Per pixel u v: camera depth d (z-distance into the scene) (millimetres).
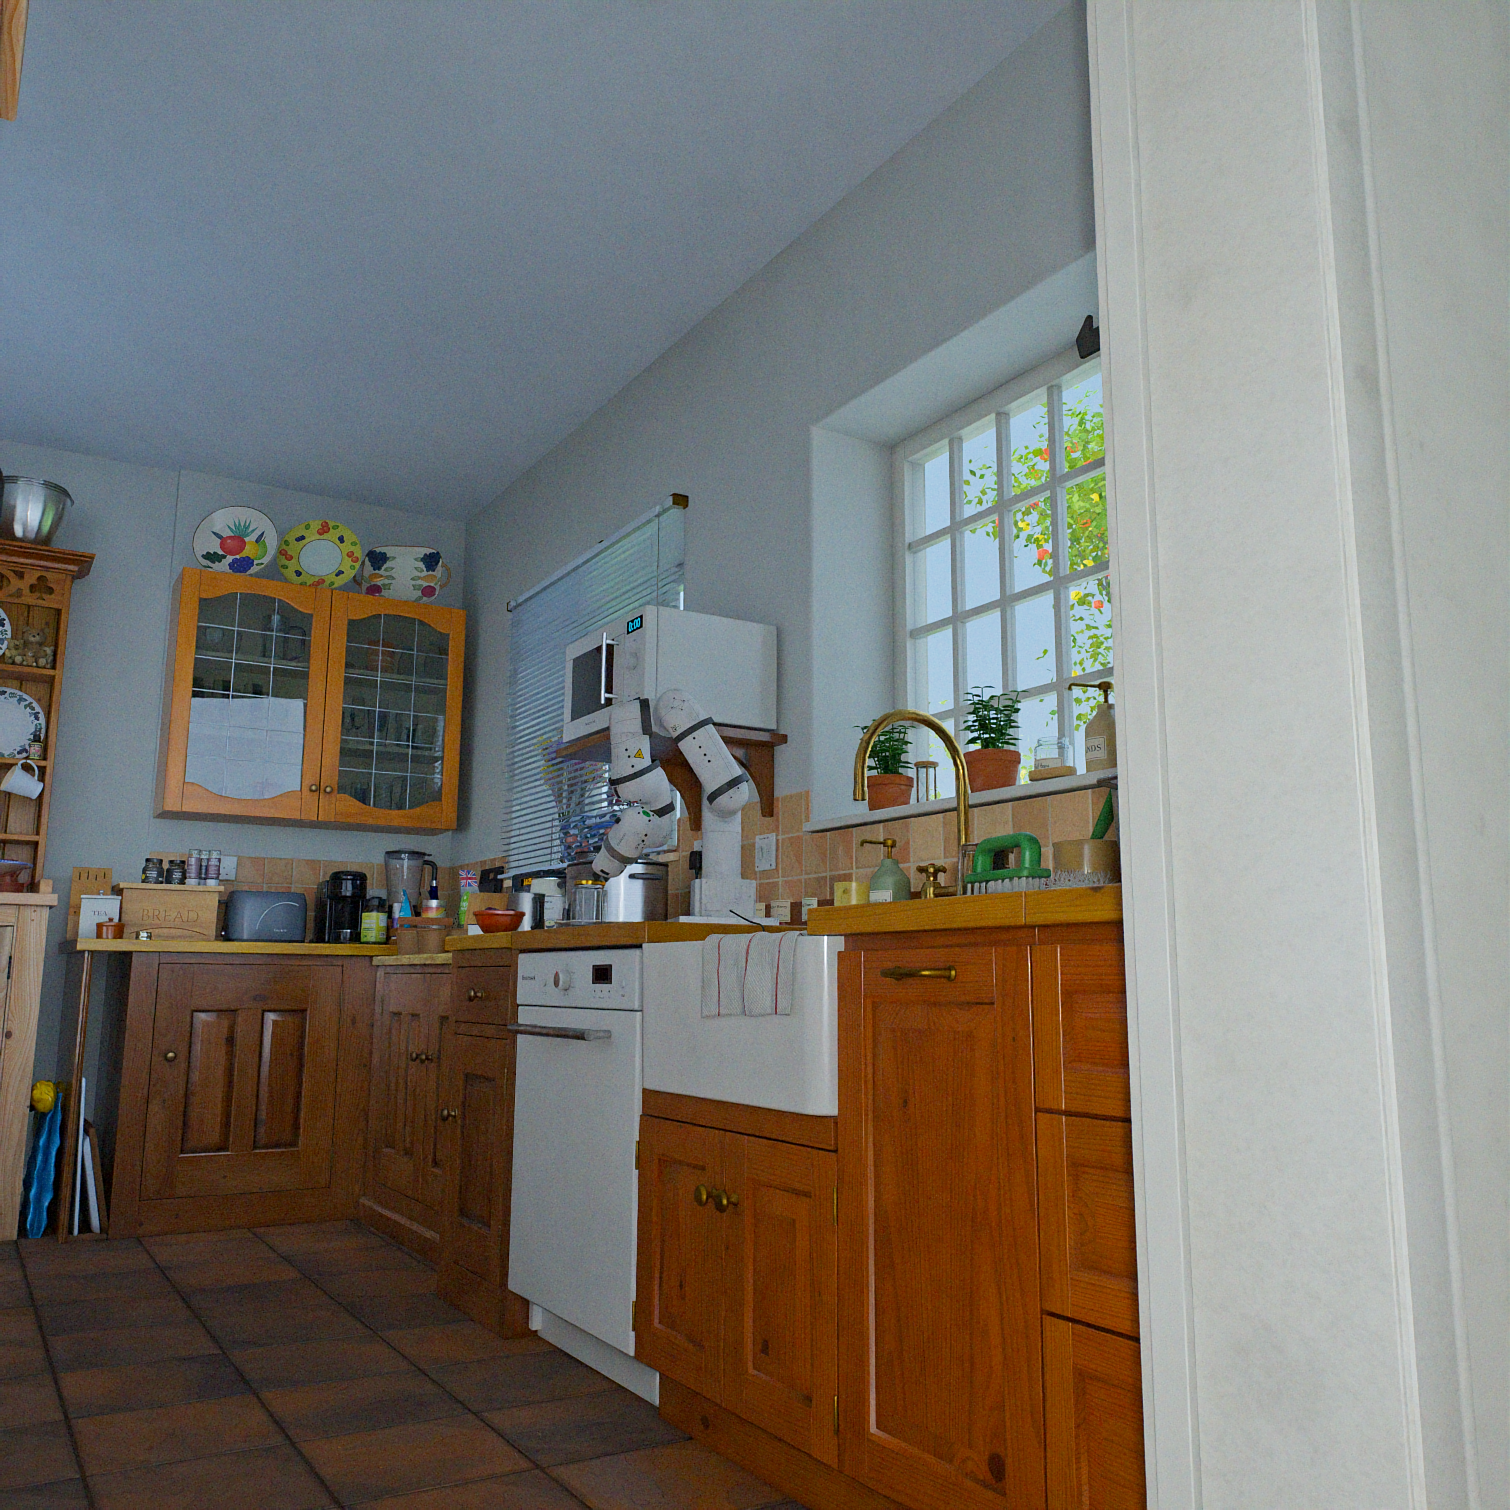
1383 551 882
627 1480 2024
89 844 4600
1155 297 1032
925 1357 1651
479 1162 3035
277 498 5070
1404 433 928
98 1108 4375
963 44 2657
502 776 4803
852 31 2622
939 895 2484
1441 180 1004
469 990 3102
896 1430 1695
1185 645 973
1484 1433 815
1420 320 960
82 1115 3842
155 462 4843
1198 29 1020
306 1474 2039
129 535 4814
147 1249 3731
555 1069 2707
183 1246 3766
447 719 5013
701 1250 2154
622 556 4000
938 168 2856
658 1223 2286
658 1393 2329
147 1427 2247
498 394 4258
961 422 3088
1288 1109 863
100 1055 4476
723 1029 2107
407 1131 3922
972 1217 1602
